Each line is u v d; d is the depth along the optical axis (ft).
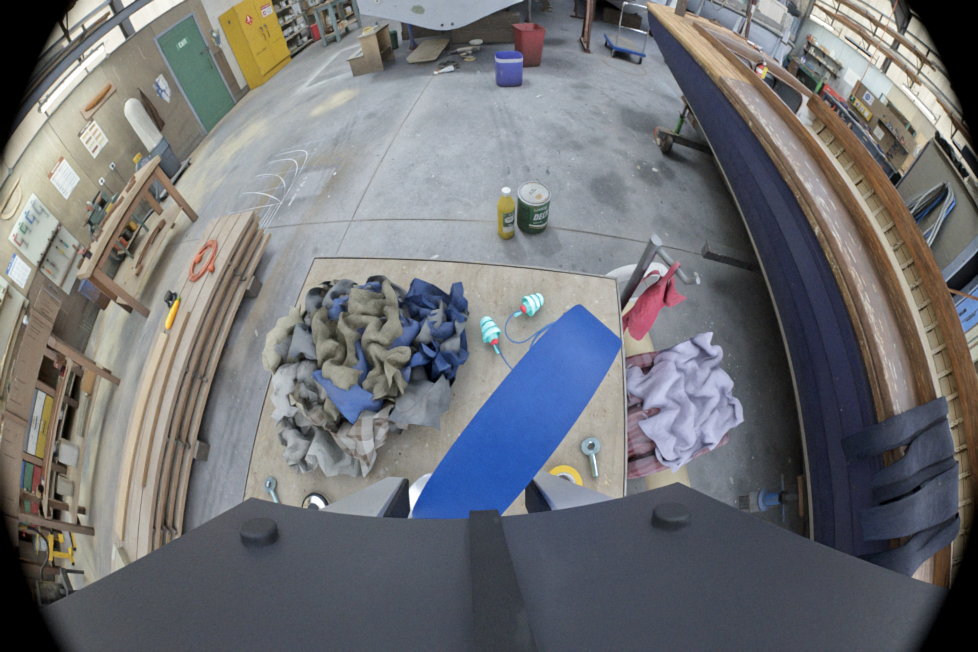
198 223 6.378
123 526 1.880
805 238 1.496
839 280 1.117
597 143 6.176
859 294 0.934
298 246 5.266
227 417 3.835
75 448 2.375
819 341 1.414
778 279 2.054
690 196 5.432
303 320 1.466
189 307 3.600
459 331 1.357
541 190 4.533
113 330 5.040
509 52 7.225
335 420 1.096
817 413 1.433
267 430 1.339
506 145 6.153
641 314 1.569
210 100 9.823
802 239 1.537
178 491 2.884
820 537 1.156
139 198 4.053
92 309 5.204
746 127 2.086
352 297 1.237
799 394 1.821
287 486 1.220
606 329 0.368
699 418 1.620
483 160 5.931
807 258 1.502
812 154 1.537
